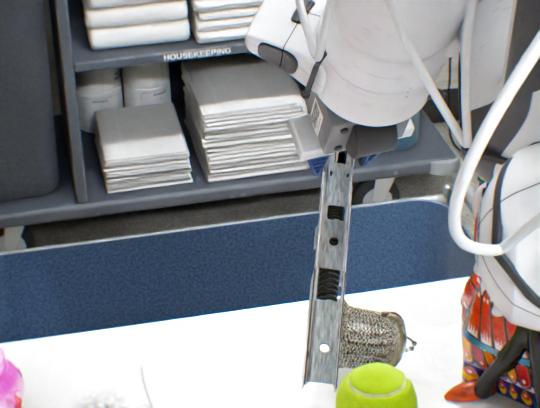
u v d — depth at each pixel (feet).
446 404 3.776
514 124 2.573
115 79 10.539
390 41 2.746
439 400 3.793
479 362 3.776
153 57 9.288
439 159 10.143
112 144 9.926
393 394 3.525
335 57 2.918
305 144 3.311
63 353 4.046
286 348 4.030
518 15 2.358
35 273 6.033
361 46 2.800
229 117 9.716
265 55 3.079
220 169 9.907
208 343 4.072
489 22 2.723
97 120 10.284
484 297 3.621
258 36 3.044
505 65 2.522
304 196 10.839
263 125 9.801
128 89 10.632
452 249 6.213
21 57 9.247
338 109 3.046
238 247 6.190
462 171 1.765
